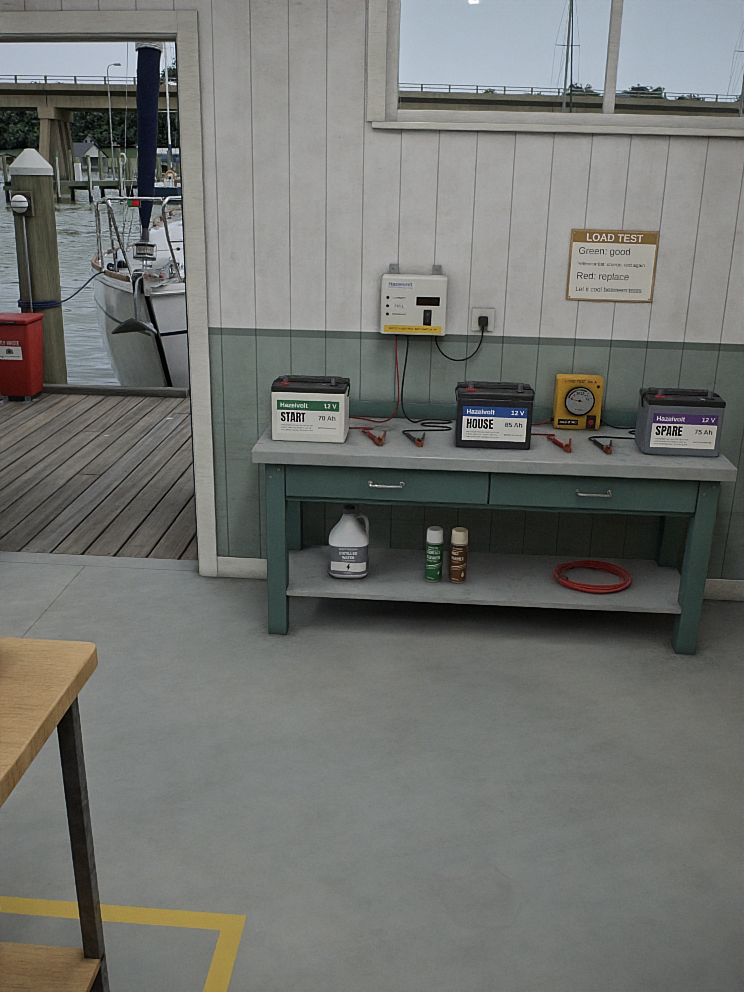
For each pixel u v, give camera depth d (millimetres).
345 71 3276
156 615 3607
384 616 3635
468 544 3832
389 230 3445
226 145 3387
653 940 2117
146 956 2050
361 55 3255
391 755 2779
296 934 2120
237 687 3124
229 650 3360
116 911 2172
